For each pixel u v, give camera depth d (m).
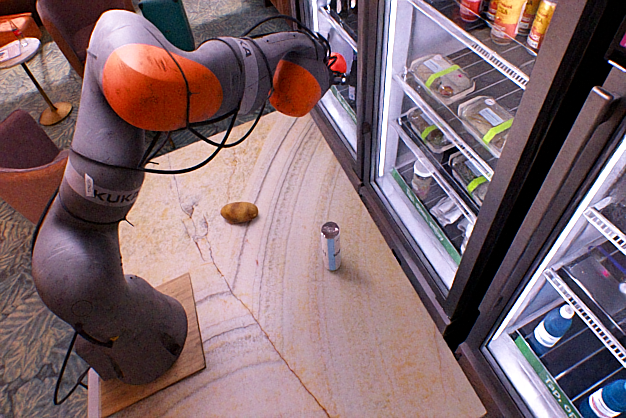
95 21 3.337
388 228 1.759
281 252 1.202
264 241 1.236
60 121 3.248
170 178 1.467
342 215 1.262
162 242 1.283
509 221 1.052
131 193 0.689
